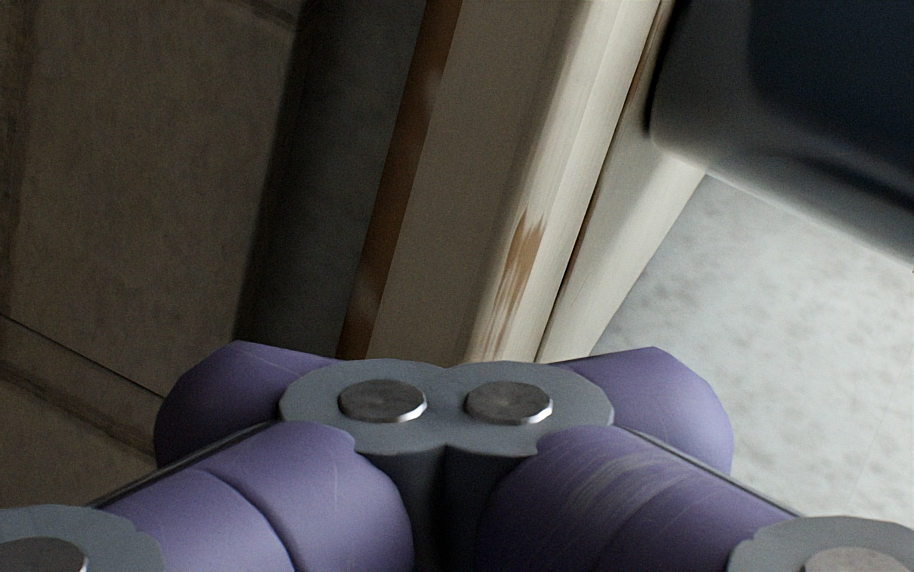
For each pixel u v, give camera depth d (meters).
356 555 0.188
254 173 0.341
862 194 0.316
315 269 0.361
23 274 0.379
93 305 0.375
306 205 0.353
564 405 0.202
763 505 0.186
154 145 0.347
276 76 0.327
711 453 0.208
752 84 0.310
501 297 0.302
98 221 0.362
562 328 0.358
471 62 0.276
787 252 0.447
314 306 0.366
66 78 0.346
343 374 0.207
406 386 0.204
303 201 0.353
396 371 0.207
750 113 0.314
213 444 0.197
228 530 0.181
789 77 0.306
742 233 0.449
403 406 0.200
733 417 0.410
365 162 0.342
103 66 0.341
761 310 0.433
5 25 0.345
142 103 0.342
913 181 0.309
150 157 0.349
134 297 0.370
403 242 0.299
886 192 0.313
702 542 0.180
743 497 0.187
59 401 0.395
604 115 0.296
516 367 0.209
